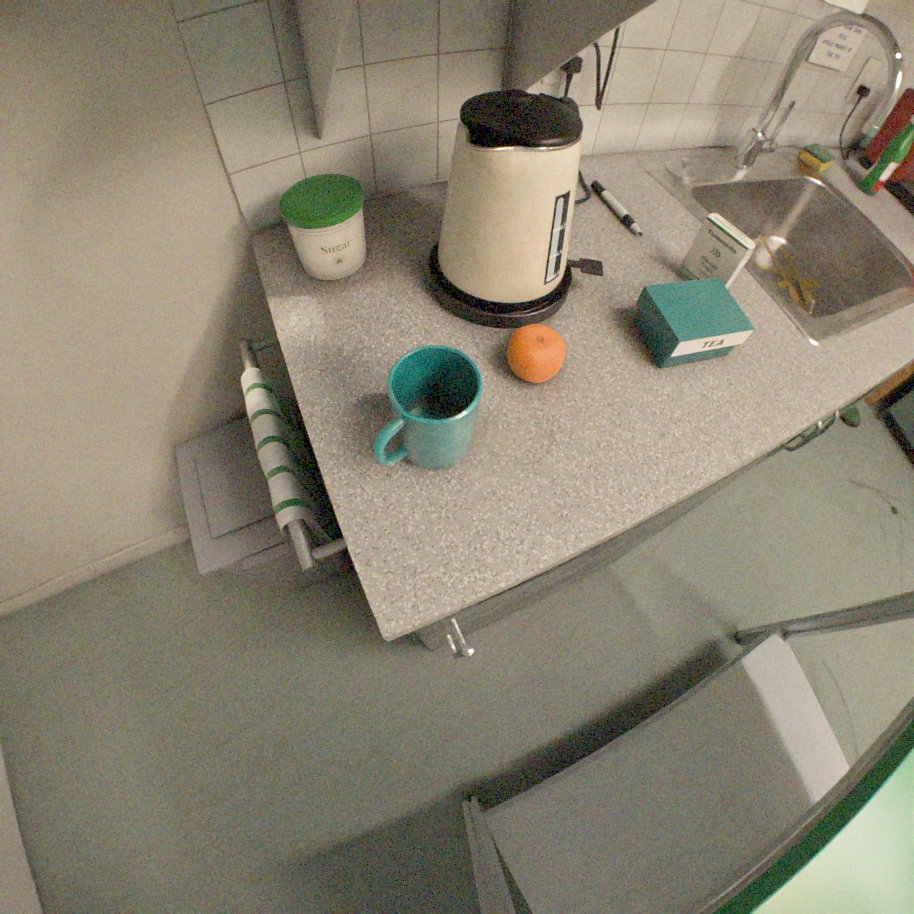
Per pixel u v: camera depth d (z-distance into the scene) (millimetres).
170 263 575
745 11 499
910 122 618
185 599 1231
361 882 945
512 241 429
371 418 471
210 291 653
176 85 379
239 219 572
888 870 272
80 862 875
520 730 1131
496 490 443
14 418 632
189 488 856
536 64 466
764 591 1296
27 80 288
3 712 1025
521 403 484
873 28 391
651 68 572
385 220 604
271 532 828
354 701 1147
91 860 884
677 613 1268
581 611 1268
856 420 1536
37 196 392
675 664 1206
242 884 915
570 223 449
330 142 525
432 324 524
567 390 493
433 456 419
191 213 527
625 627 1250
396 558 413
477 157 354
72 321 560
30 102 307
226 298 680
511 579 409
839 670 1185
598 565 923
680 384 505
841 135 793
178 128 423
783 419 493
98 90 338
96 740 1035
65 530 974
